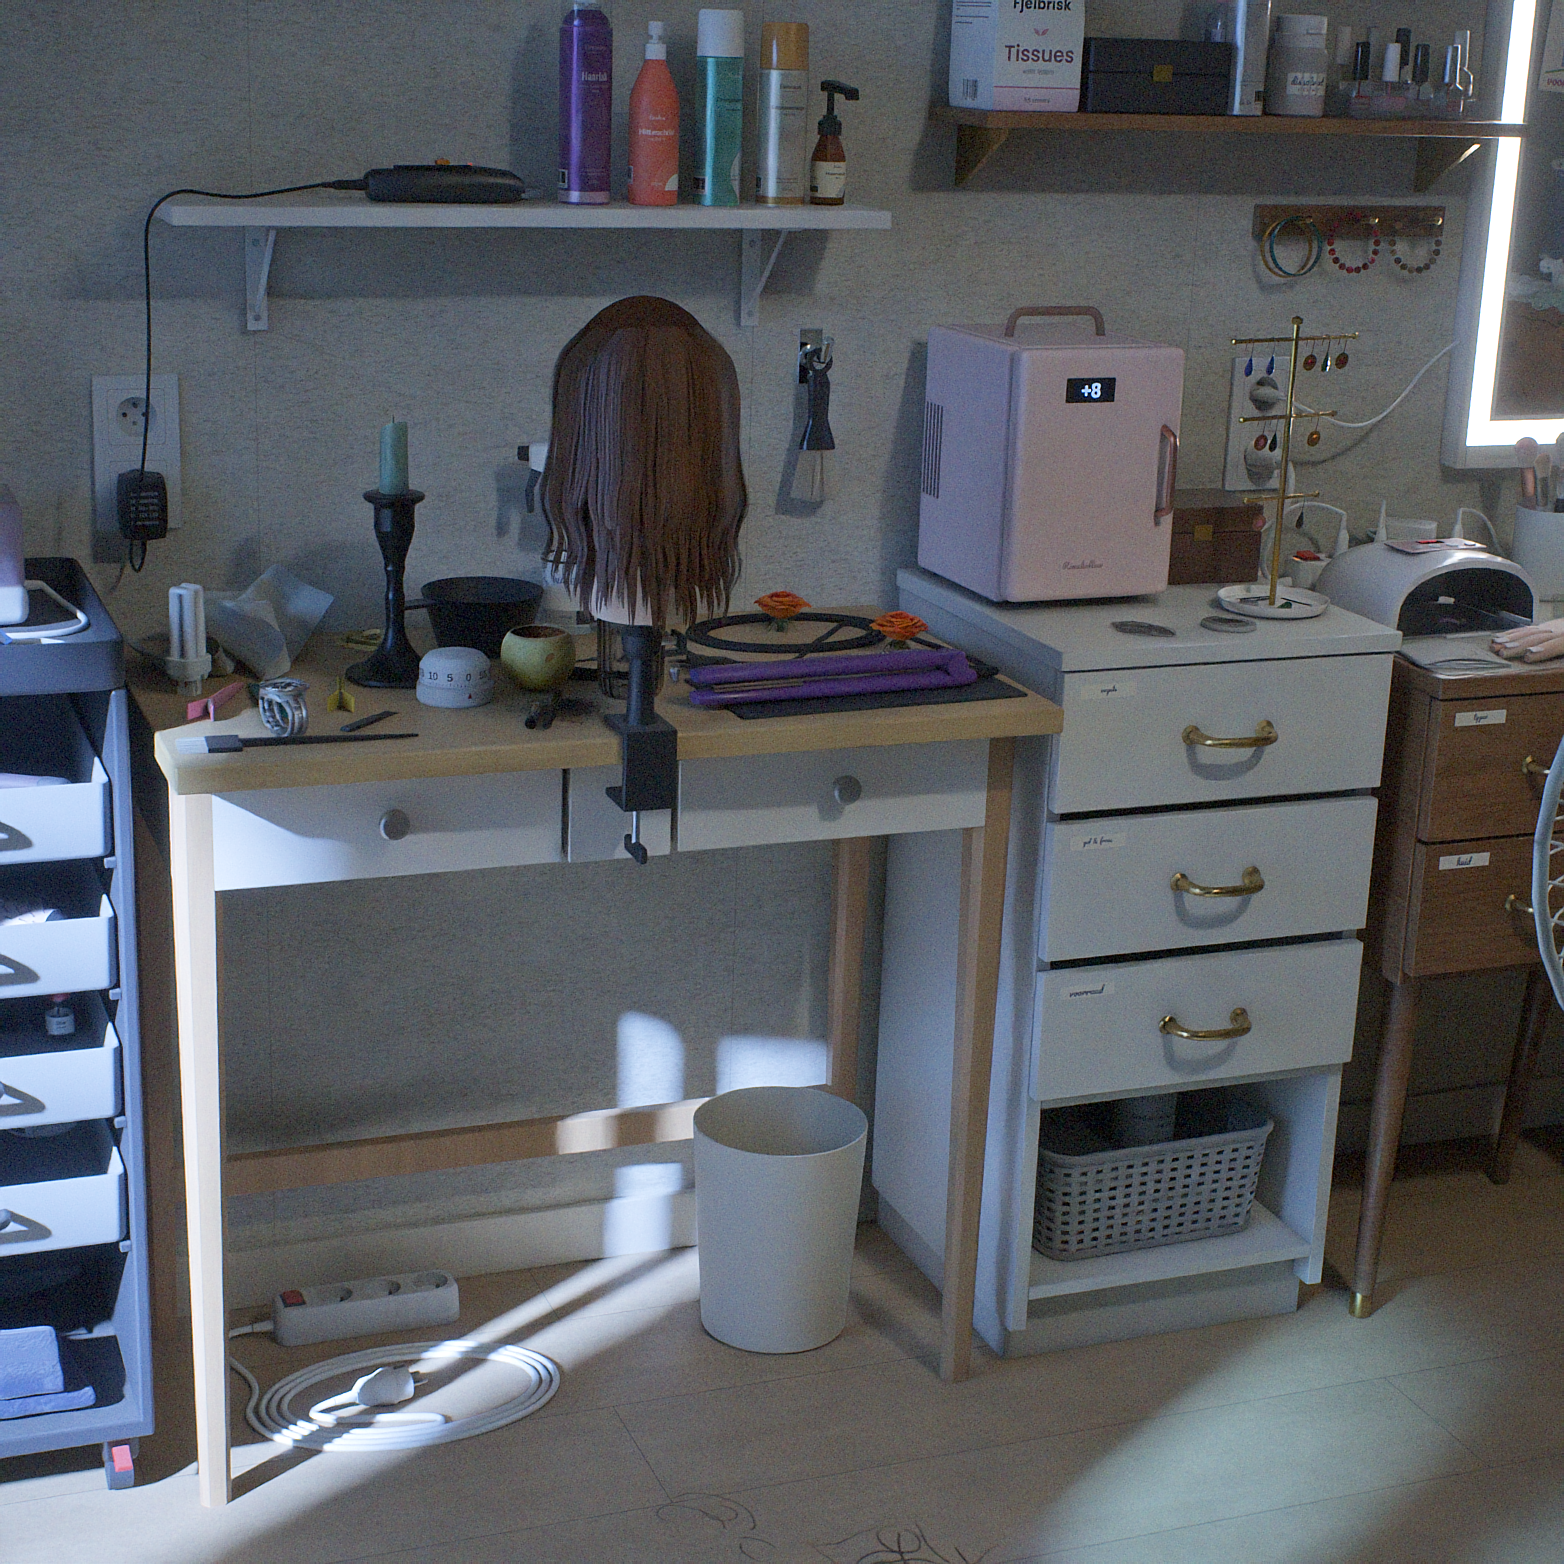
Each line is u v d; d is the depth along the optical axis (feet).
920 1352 9.321
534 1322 9.436
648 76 8.460
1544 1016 10.606
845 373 9.336
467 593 8.815
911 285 9.333
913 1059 9.783
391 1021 9.396
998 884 8.594
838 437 9.394
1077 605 9.063
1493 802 9.023
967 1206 8.918
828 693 8.154
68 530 8.511
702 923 9.737
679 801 8.099
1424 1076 11.181
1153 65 8.972
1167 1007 8.929
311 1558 7.961
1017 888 8.844
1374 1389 9.177
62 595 8.421
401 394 8.781
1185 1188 9.411
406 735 7.606
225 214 7.938
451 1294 9.376
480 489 8.970
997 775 8.475
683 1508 8.297
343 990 9.296
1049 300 9.544
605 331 7.343
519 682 8.122
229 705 7.906
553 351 8.929
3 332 8.270
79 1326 8.630
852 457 9.435
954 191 9.293
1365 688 8.859
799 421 9.323
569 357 7.383
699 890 9.694
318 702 7.975
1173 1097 9.891
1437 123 9.358
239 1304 9.445
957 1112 8.835
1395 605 9.251
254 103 8.352
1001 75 8.789
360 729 7.697
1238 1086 9.930
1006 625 8.751
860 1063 10.151
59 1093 7.752
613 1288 9.707
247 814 7.611
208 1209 7.917
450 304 8.757
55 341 8.334
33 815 7.496
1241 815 8.820
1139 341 8.988
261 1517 8.166
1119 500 8.906
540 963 9.544
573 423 7.369
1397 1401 9.102
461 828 7.862
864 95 9.075
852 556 9.543
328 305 8.612
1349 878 9.055
